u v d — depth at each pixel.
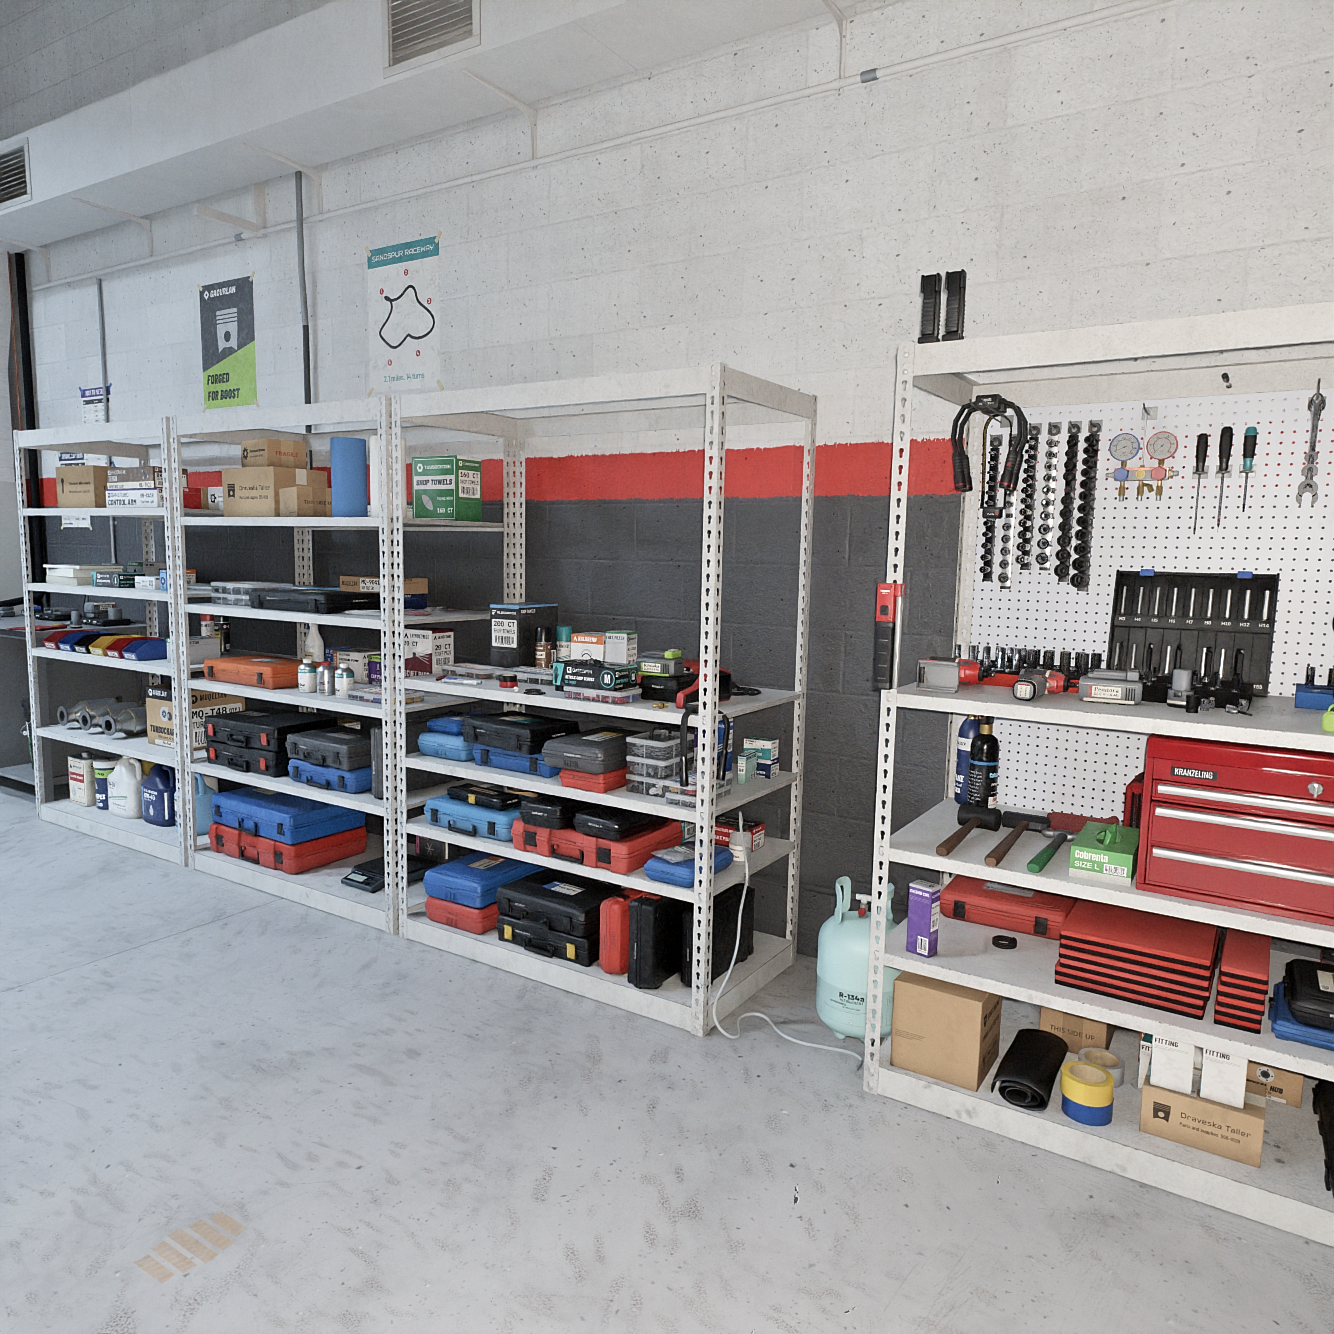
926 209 2.848
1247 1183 2.027
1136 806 2.354
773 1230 1.959
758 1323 1.725
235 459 4.727
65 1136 2.228
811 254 3.050
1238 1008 2.049
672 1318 1.732
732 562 3.302
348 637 4.403
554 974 3.006
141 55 4.821
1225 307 2.473
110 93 4.992
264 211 4.430
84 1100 2.371
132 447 4.947
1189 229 2.499
